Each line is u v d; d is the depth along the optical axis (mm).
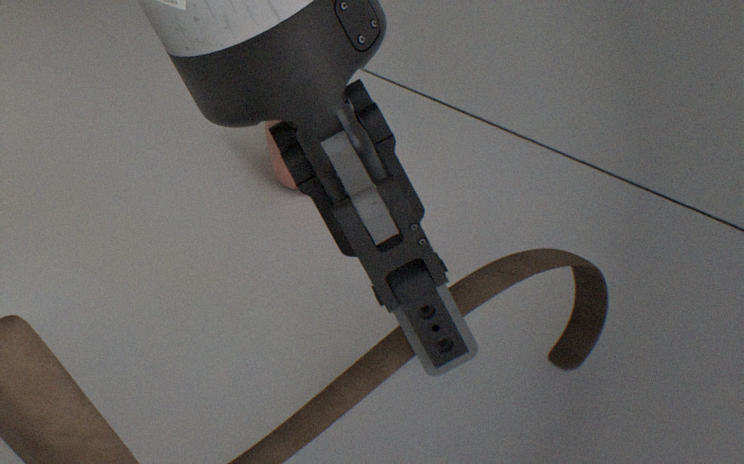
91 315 753
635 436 675
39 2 1256
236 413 675
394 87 1102
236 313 763
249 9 578
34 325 741
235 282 796
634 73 942
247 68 588
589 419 686
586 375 723
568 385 714
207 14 581
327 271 814
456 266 828
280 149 644
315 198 621
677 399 707
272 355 725
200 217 870
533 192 931
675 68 918
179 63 607
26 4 1248
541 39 997
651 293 810
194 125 1008
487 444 662
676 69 917
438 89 1077
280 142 643
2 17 1211
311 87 589
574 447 664
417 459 648
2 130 981
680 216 909
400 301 611
